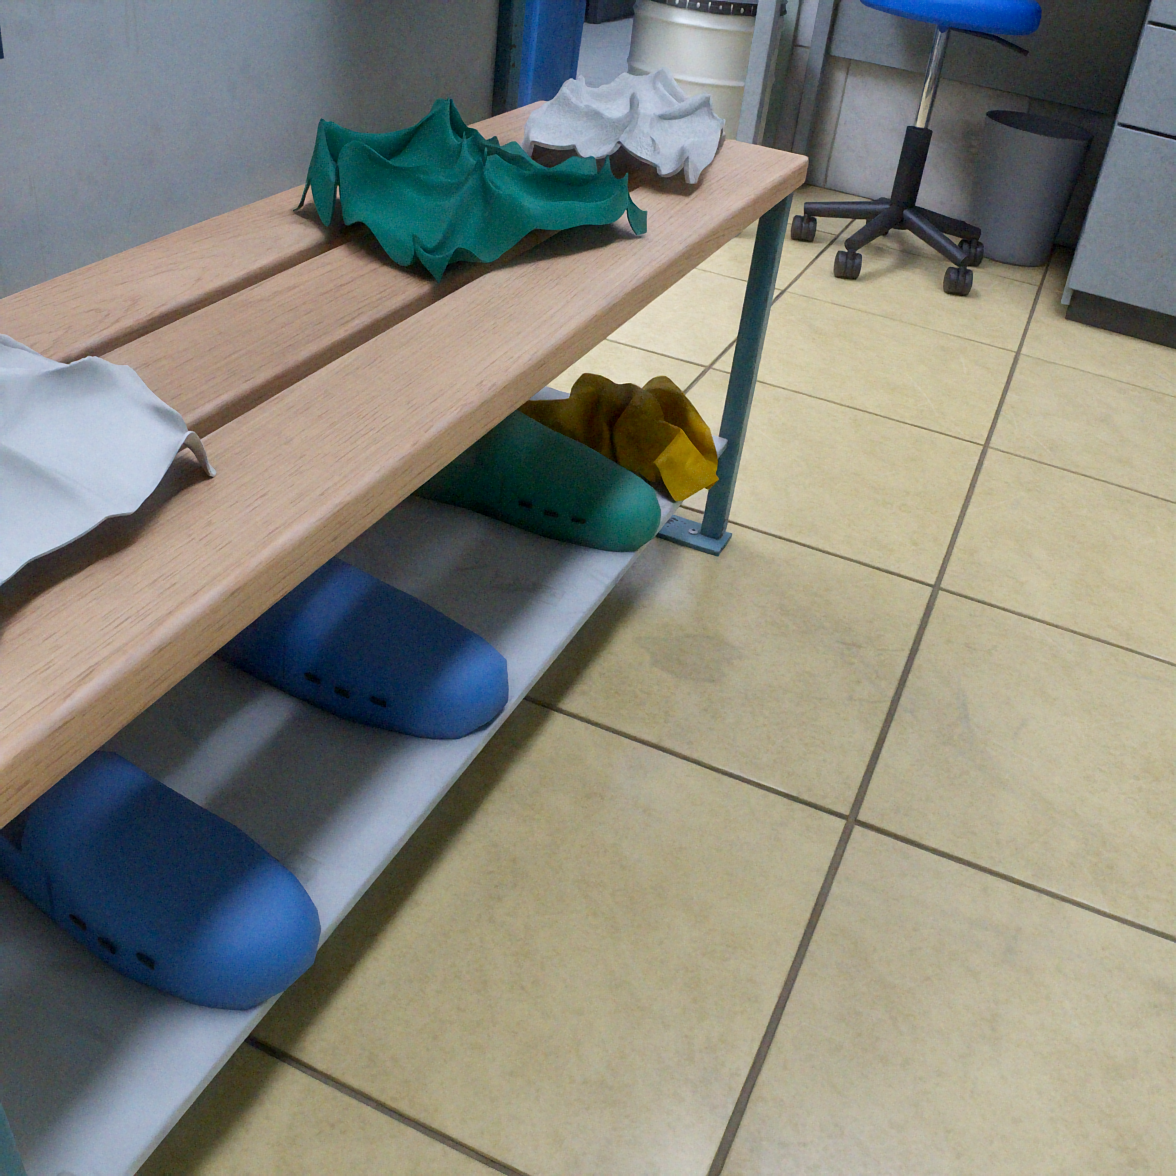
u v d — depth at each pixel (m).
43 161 0.710
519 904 0.903
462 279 0.775
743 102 2.204
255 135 0.888
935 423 1.706
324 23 0.917
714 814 1.004
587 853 0.953
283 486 0.520
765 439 1.602
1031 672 1.219
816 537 1.401
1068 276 2.165
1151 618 1.330
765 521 1.420
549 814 0.985
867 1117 0.778
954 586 1.343
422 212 0.773
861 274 2.236
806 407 1.703
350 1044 0.788
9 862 0.677
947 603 1.312
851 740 1.101
